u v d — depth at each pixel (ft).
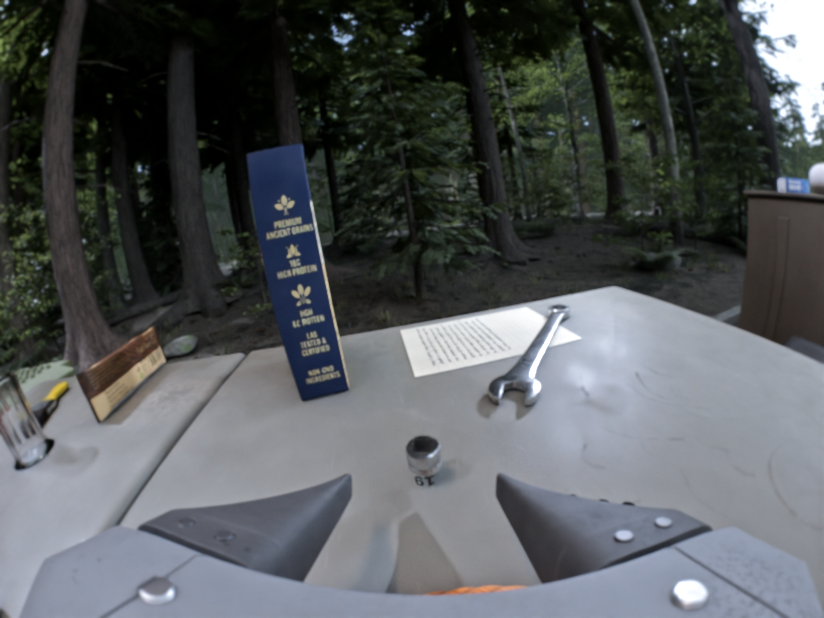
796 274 1.339
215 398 0.862
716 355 0.598
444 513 0.412
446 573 0.307
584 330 0.971
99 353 8.104
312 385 0.805
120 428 0.676
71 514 0.315
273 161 0.644
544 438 0.532
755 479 0.237
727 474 0.281
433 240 8.295
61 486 0.381
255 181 0.641
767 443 0.277
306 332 0.766
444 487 0.466
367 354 1.077
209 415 0.761
